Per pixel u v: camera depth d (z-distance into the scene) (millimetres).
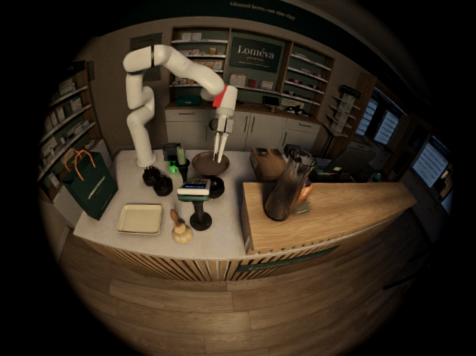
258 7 1063
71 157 993
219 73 1708
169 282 967
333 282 1117
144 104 594
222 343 636
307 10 1055
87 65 828
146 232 458
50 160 568
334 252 876
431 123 1527
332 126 2162
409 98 1920
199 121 1770
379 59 1438
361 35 1145
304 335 704
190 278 824
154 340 506
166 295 867
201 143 1991
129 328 499
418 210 1864
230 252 480
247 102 2025
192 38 1179
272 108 1903
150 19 918
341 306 891
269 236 378
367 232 720
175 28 1022
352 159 631
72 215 830
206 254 458
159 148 2371
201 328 715
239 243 512
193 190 356
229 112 552
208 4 965
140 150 655
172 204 584
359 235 693
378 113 2076
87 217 403
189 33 1122
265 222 410
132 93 457
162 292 877
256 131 1980
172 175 709
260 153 788
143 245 420
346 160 637
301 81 1880
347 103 1665
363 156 611
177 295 897
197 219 521
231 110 556
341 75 1789
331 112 2295
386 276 1065
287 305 953
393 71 1539
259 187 511
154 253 412
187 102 1586
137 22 878
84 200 338
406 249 1347
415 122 2048
